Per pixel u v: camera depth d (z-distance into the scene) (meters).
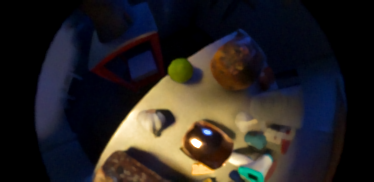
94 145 0.833
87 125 0.793
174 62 0.156
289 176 0.138
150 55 0.706
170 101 0.213
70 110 0.631
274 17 0.219
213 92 0.235
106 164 0.096
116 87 0.916
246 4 0.296
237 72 0.158
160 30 0.799
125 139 0.192
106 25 0.120
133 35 0.231
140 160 0.203
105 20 0.096
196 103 0.227
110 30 0.155
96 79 0.808
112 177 0.086
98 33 0.133
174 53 1.056
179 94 0.217
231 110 0.249
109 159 0.111
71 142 0.524
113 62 0.865
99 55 0.200
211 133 0.159
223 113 0.244
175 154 0.222
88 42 0.362
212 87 0.233
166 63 1.045
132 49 0.918
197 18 0.863
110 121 0.918
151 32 0.252
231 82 0.184
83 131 0.762
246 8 0.347
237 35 0.234
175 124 0.218
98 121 0.862
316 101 0.137
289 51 0.363
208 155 0.147
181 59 0.156
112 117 0.924
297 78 0.335
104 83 0.859
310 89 0.193
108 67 0.851
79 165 0.477
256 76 0.162
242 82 0.167
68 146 0.412
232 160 0.211
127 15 0.156
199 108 0.229
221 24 0.750
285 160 0.202
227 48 0.152
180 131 0.222
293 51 0.319
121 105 0.950
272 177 0.204
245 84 0.169
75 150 0.548
